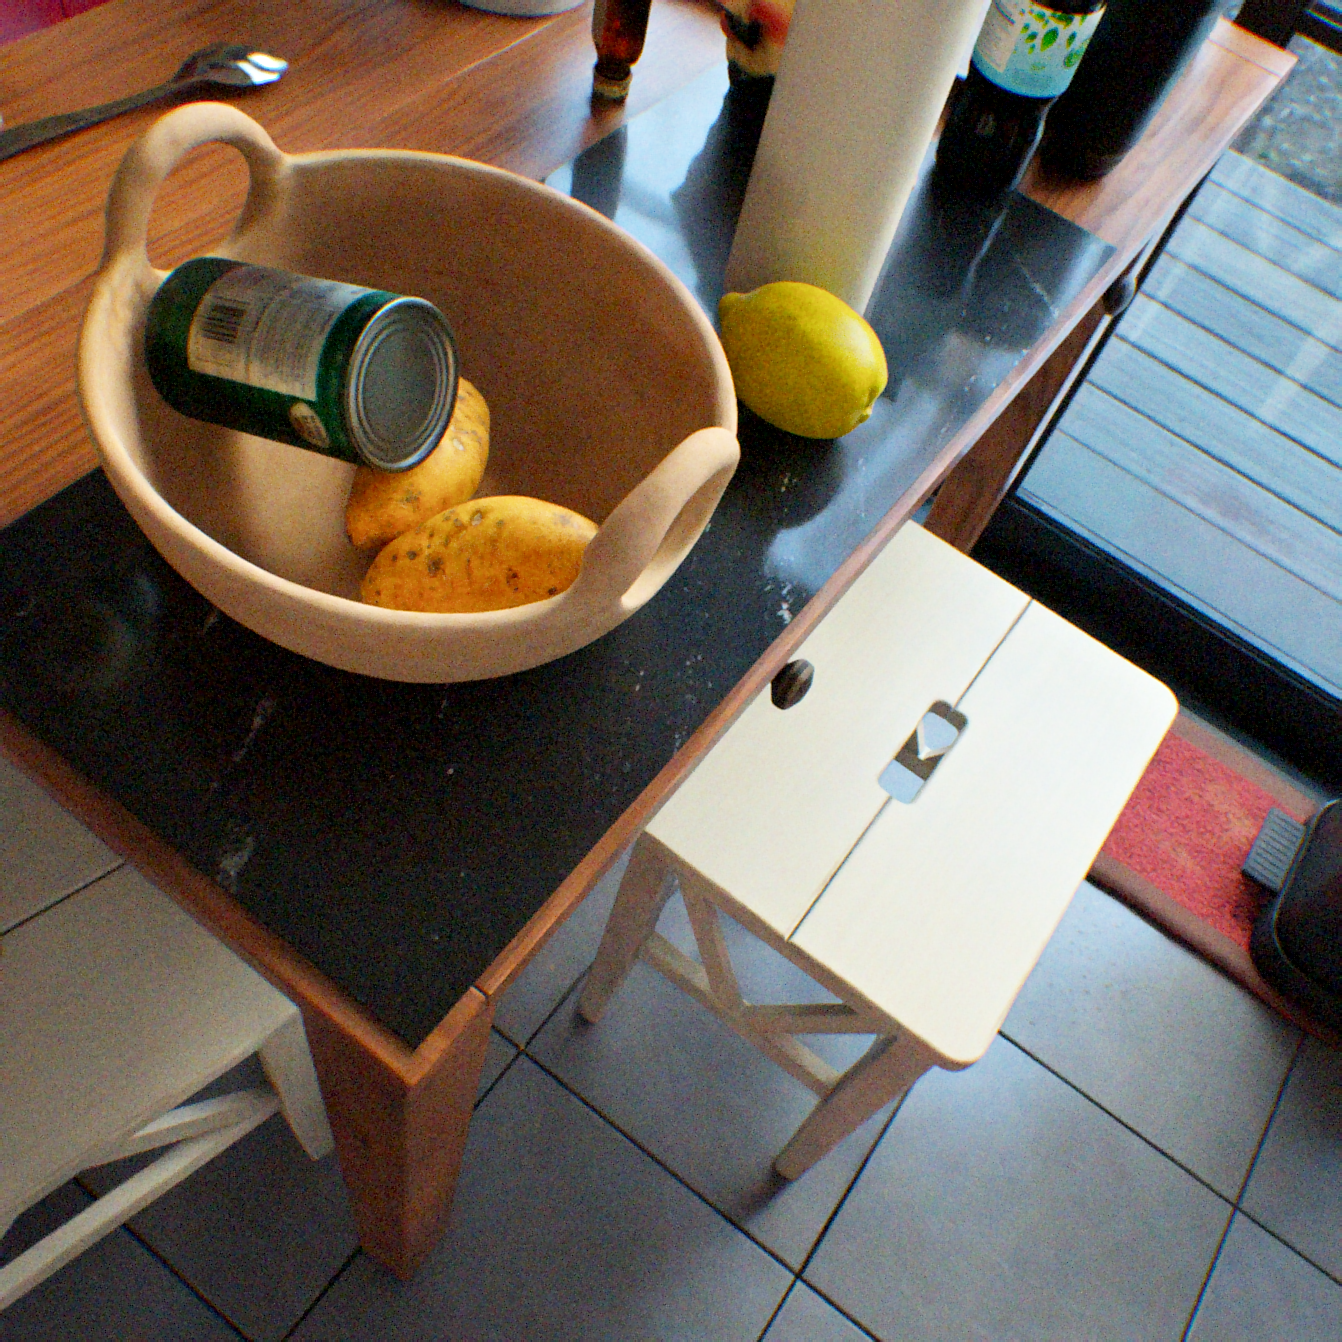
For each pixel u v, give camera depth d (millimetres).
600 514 596
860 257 670
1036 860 929
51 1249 878
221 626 549
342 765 523
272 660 544
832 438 681
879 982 854
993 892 907
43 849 801
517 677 562
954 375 728
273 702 533
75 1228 887
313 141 744
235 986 776
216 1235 1098
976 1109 1282
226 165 718
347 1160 817
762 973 1321
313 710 535
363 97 775
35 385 607
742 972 1318
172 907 796
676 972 1073
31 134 694
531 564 516
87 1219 892
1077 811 959
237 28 791
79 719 513
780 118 626
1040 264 802
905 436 692
